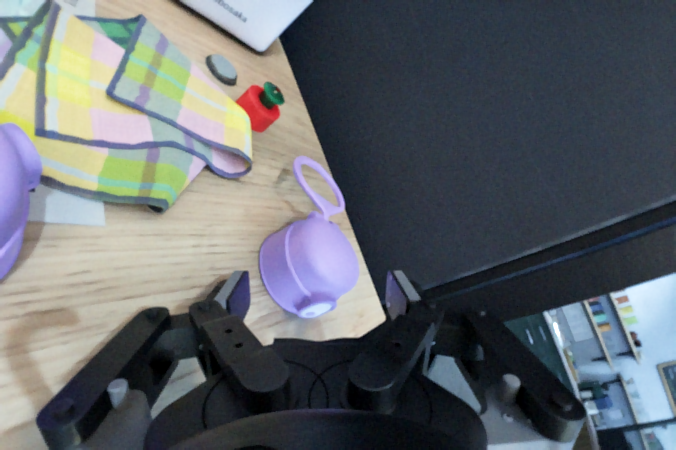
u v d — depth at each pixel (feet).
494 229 1.060
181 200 0.580
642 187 0.825
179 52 0.662
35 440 0.297
